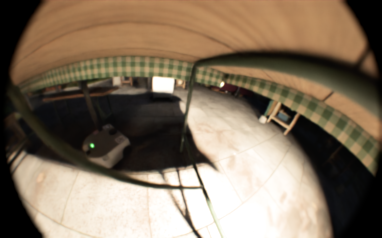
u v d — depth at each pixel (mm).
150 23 62
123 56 250
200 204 347
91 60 182
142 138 711
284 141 1131
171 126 981
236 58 120
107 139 412
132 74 313
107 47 112
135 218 200
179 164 578
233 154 754
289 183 407
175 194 381
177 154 657
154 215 247
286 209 215
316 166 487
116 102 1226
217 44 108
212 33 78
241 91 4939
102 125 669
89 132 516
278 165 631
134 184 88
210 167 597
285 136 1342
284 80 130
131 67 293
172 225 223
